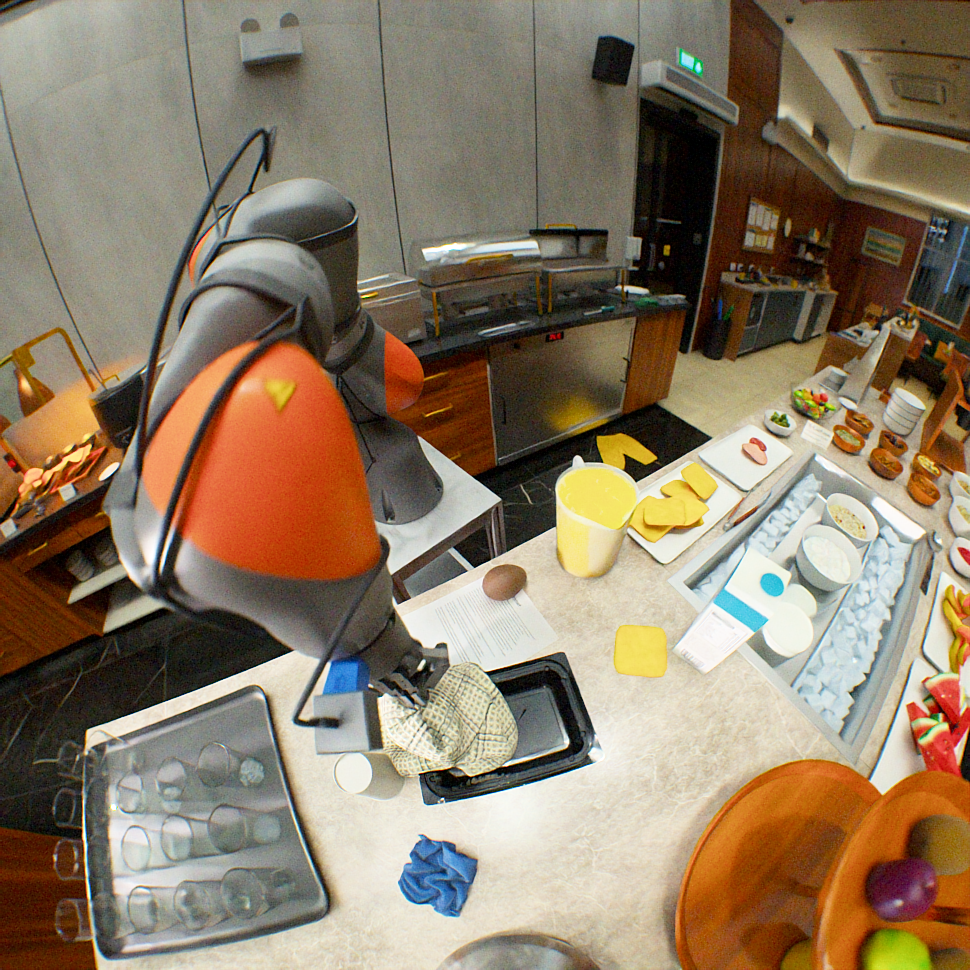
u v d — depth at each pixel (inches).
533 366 70.55
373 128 46.74
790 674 20.17
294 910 7.18
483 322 67.58
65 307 29.41
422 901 8.66
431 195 61.74
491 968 5.96
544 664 17.36
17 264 18.53
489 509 36.77
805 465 33.27
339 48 32.54
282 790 12.00
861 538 26.42
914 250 128.67
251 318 7.73
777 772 10.87
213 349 7.28
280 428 4.99
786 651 17.30
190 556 4.49
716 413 106.41
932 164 87.65
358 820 11.65
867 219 147.28
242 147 4.23
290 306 8.20
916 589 18.71
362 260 62.94
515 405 73.97
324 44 30.70
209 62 22.32
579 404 86.11
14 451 28.83
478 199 67.35
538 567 24.19
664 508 26.06
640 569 23.69
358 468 7.23
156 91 20.14
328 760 13.89
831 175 132.90
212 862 7.74
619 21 47.01
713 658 16.13
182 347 6.78
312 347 9.66
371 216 58.25
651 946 6.77
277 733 14.52
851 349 84.60
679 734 15.06
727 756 13.66
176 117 25.45
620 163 77.12
